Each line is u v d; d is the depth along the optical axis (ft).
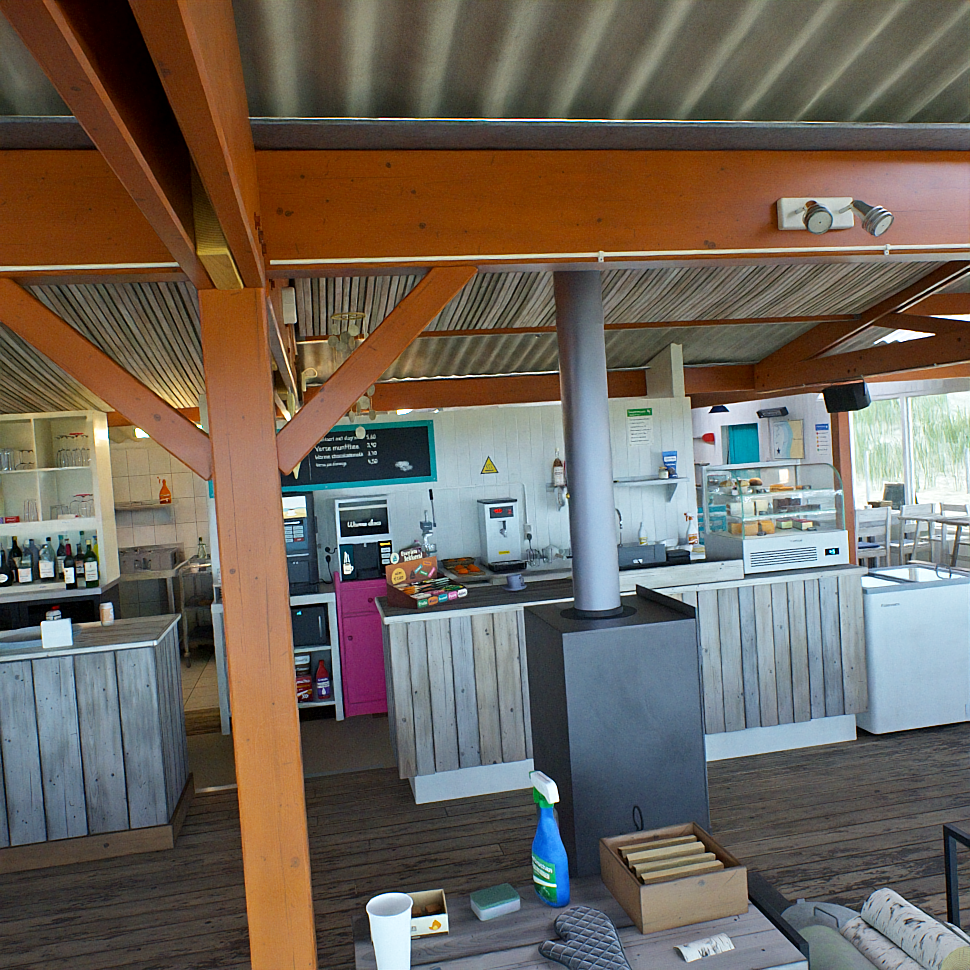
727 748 15.186
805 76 5.343
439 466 21.078
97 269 5.100
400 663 13.754
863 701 15.399
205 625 26.580
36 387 18.536
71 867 12.690
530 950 5.527
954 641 15.778
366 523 19.250
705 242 5.849
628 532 22.078
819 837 12.047
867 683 15.592
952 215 6.217
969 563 28.884
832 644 15.257
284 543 5.484
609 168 5.703
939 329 17.698
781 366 23.476
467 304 16.549
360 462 20.644
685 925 5.676
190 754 17.294
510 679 14.116
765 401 41.074
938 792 13.236
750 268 16.301
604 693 8.307
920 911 6.290
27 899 11.809
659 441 22.183
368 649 19.208
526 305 17.011
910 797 13.128
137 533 27.249
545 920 5.860
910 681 15.619
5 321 5.054
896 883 10.716
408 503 20.954
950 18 4.859
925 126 5.732
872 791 13.440
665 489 22.247
